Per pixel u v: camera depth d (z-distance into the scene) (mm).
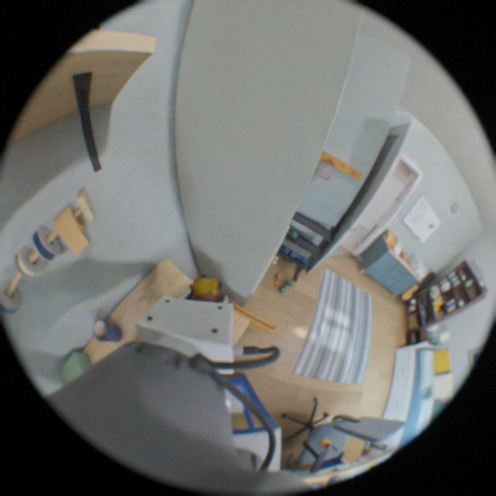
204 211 415
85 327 136
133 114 126
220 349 82
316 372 741
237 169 258
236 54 69
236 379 628
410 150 495
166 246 507
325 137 136
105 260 235
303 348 956
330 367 760
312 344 985
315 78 71
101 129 83
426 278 876
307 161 179
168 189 381
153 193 331
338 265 1828
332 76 56
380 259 1350
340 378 627
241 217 345
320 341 1005
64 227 68
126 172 210
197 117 203
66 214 70
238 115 173
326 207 1114
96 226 182
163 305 121
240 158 237
